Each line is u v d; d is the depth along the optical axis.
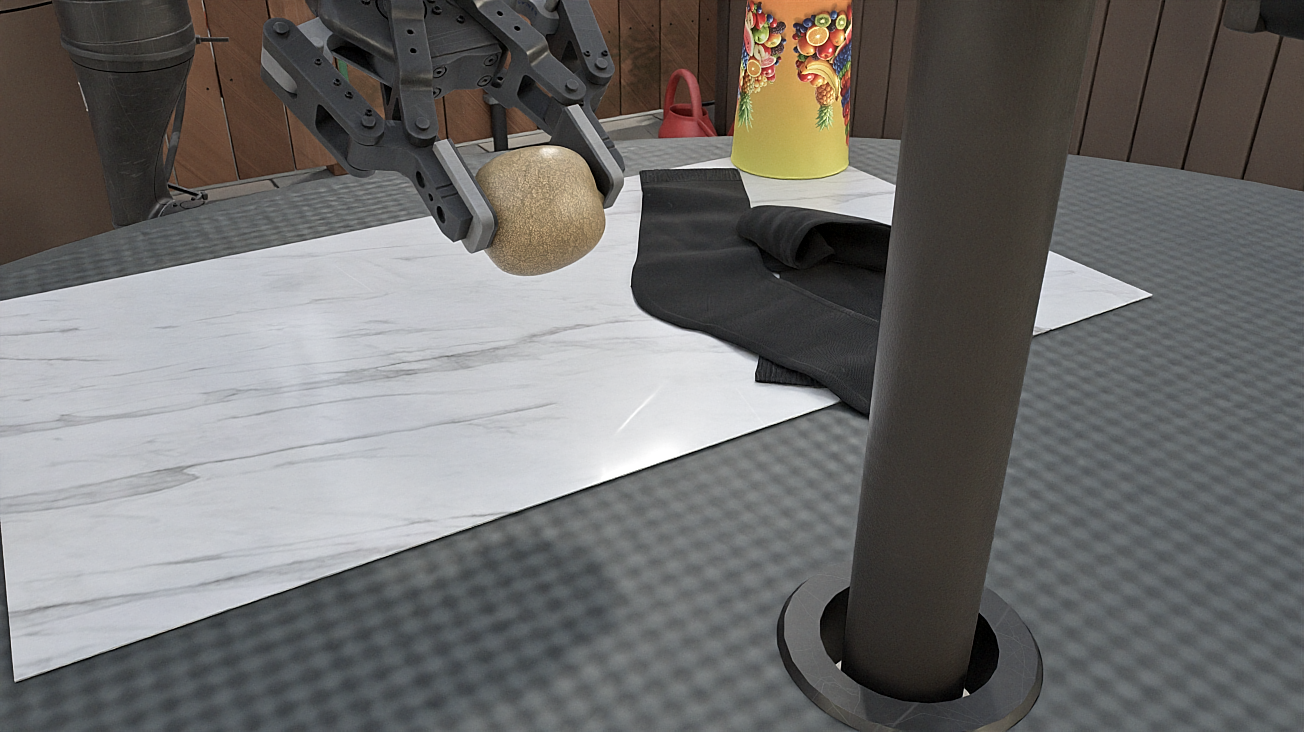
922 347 0.260
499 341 0.499
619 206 0.655
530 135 3.211
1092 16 0.226
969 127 0.231
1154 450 0.419
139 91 0.800
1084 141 1.863
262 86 2.677
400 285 0.555
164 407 0.448
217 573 0.355
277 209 0.656
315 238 0.615
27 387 0.464
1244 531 0.374
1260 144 1.595
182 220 0.641
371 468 0.408
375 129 0.372
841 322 0.504
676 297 0.535
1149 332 0.507
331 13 0.392
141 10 0.770
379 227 0.626
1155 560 0.361
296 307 0.532
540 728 0.298
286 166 2.792
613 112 3.227
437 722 0.300
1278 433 0.429
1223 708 0.303
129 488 0.398
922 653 0.304
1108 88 1.795
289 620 0.337
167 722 0.301
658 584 0.351
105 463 0.412
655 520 0.381
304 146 2.794
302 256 0.589
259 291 0.549
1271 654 0.322
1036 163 0.234
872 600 0.304
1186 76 1.670
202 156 2.674
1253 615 0.337
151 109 0.819
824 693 0.305
